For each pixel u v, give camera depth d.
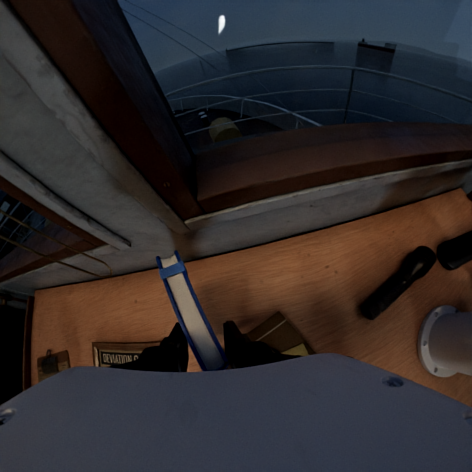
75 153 0.089
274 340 0.209
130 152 0.100
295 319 0.222
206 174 0.178
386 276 0.214
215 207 0.177
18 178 0.075
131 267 0.302
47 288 0.365
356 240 0.257
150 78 0.100
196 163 0.194
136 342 0.244
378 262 0.228
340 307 0.213
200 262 0.301
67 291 0.338
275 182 0.157
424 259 0.171
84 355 0.239
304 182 0.163
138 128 0.087
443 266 0.181
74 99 0.054
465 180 0.210
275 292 0.249
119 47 0.054
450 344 0.096
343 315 0.206
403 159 0.141
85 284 0.335
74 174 0.104
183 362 0.074
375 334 0.178
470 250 0.127
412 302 0.179
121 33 0.054
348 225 0.273
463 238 0.141
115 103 0.068
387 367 0.146
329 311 0.215
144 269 0.321
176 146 0.140
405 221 0.246
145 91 0.089
